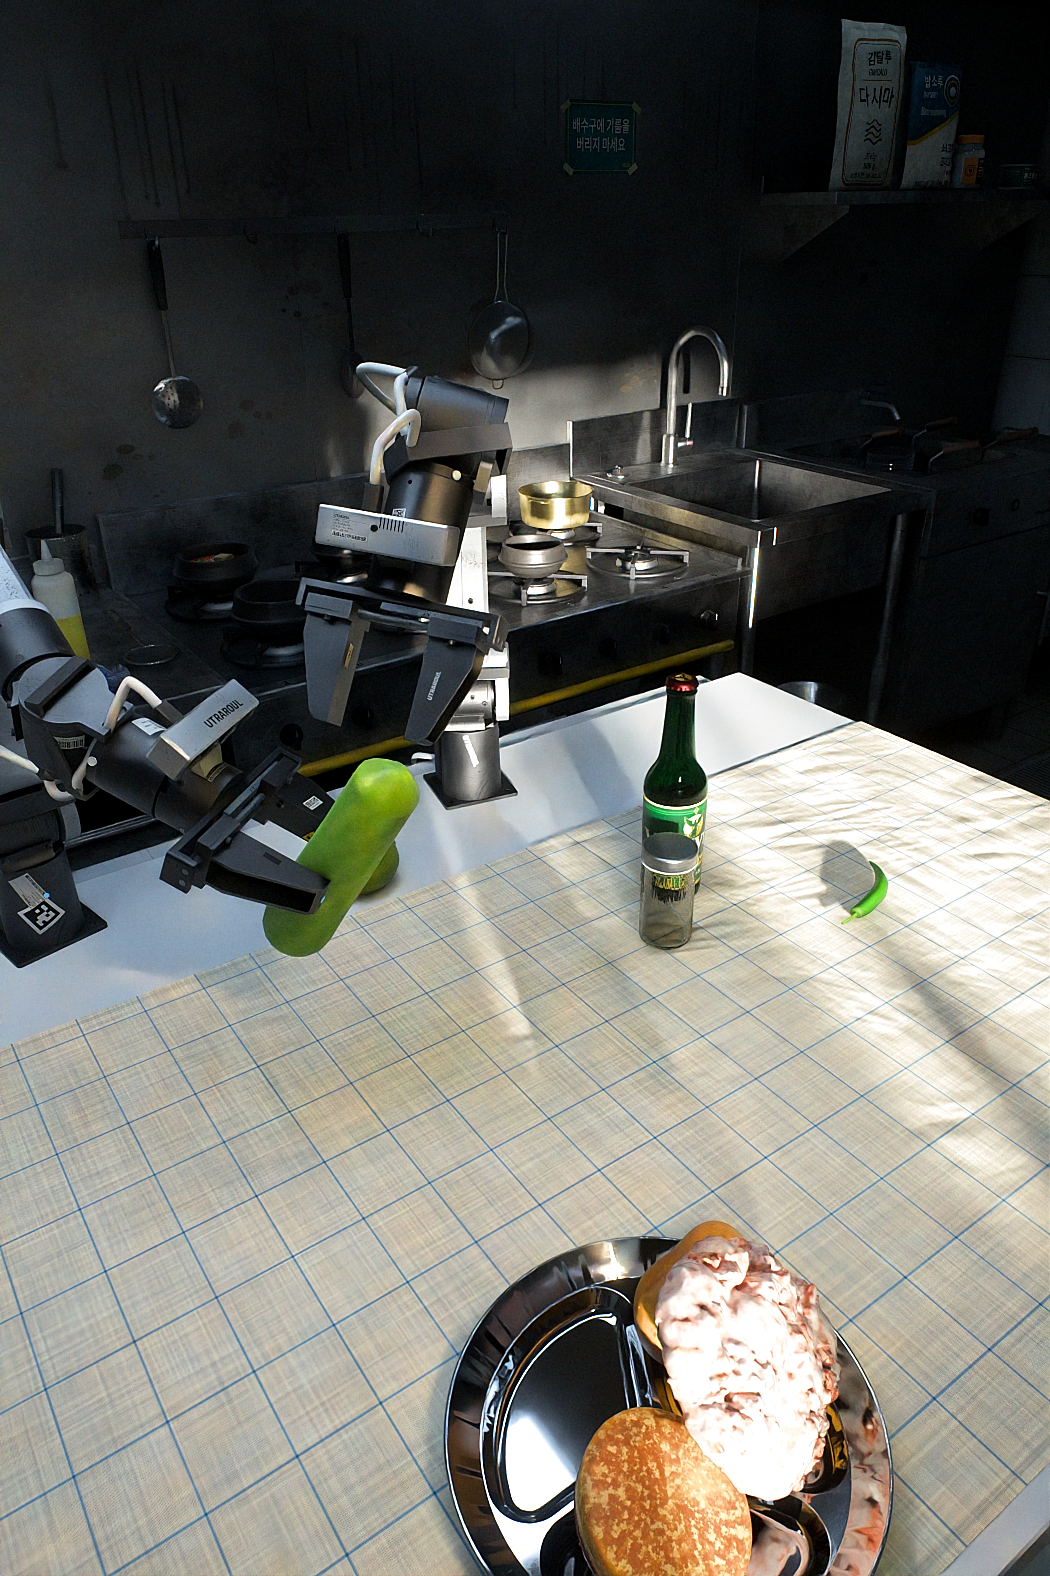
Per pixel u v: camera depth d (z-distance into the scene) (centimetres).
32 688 73.1
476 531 108.0
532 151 247.6
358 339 241.1
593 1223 74.0
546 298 264.0
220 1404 63.3
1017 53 322.7
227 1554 56.2
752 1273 60.1
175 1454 60.8
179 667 185.0
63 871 101.3
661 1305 56.9
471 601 113.0
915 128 281.2
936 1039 89.6
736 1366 55.1
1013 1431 61.1
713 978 97.1
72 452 216.4
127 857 117.7
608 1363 65.0
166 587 234.5
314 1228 74.1
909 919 104.5
